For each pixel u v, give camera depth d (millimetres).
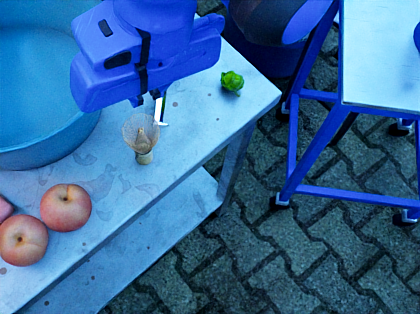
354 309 1554
